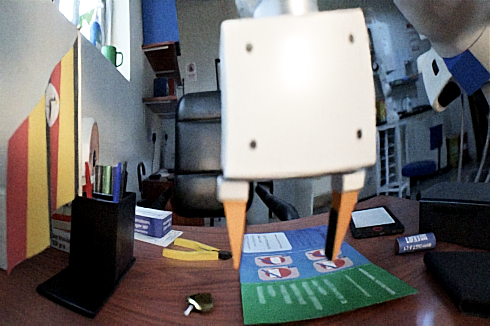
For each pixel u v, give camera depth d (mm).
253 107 120
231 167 121
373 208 169
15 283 251
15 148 219
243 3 163
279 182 2325
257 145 114
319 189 1037
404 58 1142
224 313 170
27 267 300
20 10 503
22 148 225
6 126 439
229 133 126
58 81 314
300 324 96
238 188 129
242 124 122
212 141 1070
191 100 1204
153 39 1649
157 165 2089
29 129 234
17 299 218
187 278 266
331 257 72
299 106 101
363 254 107
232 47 134
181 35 3637
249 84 124
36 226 219
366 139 64
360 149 66
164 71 2071
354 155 69
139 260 343
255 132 116
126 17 1398
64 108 316
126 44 1357
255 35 126
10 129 449
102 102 899
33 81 529
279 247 263
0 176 410
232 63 133
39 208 225
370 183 1149
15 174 215
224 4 3344
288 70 109
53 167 289
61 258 345
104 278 271
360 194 1226
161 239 428
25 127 231
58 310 210
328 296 97
